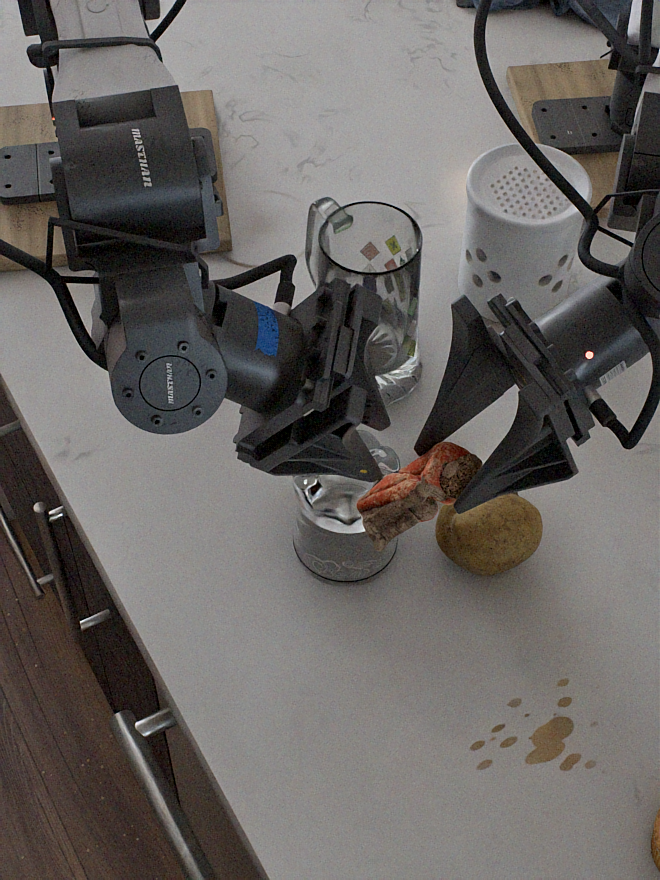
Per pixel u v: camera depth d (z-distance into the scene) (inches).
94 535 39.81
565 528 40.17
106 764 73.60
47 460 41.46
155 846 70.84
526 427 30.68
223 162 49.87
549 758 35.68
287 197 48.76
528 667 37.34
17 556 65.00
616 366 31.53
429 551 39.61
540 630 38.05
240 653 37.49
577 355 31.16
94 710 75.55
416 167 49.83
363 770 35.44
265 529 40.01
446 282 46.27
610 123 49.93
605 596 38.75
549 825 34.58
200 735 35.98
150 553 39.45
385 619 38.21
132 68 27.49
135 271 26.17
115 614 51.89
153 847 70.81
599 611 38.45
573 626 38.14
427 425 33.78
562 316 31.49
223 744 35.83
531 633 37.99
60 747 74.17
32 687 76.36
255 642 37.71
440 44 54.37
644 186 31.53
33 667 77.13
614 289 31.59
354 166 49.82
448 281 46.30
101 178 26.06
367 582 38.94
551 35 54.84
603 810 34.84
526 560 39.47
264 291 45.90
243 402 29.36
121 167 26.12
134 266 26.41
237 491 40.84
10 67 53.15
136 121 26.68
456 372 32.74
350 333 28.83
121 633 52.63
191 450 41.76
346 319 29.45
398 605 38.49
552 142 49.23
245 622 38.09
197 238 27.49
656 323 31.21
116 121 27.67
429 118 51.54
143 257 26.80
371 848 34.16
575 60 53.86
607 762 35.65
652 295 28.55
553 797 35.04
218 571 39.11
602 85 51.91
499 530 37.14
